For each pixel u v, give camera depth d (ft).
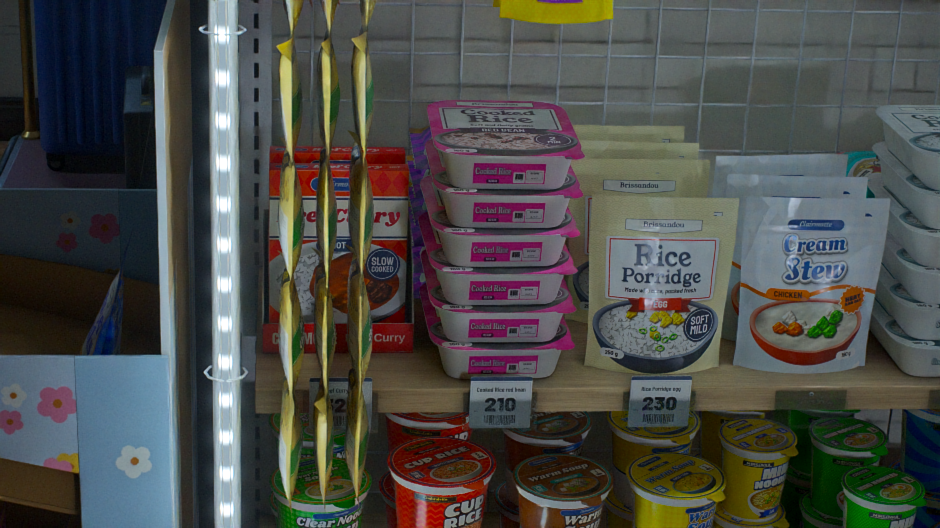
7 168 15.576
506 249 5.002
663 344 5.213
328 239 4.515
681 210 5.122
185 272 5.373
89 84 15.129
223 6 4.197
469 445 5.468
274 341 5.262
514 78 6.244
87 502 4.734
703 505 5.363
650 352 5.222
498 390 5.100
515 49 6.206
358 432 4.726
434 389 5.097
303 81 6.174
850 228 5.194
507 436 5.751
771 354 5.280
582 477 5.411
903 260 5.228
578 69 6.255
